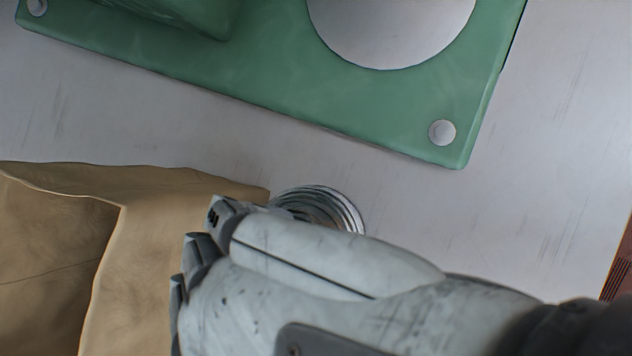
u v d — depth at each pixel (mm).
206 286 104
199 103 363
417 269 89
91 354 176
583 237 310
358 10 304
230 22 317
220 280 103
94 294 167
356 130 308
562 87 312
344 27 306
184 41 330
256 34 320
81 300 268
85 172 223
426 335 78
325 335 85
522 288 317
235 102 357
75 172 218
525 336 68
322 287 92
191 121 364
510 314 77
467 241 324
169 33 333
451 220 326
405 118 301
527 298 83
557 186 313
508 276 319
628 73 305
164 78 368
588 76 309
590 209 309
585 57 310
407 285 86
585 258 310
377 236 336
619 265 889
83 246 256
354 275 90
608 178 307
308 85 313
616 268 895
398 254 93
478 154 323
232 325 96
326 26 308
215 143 360
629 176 305
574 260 311
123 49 340
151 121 370
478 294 82
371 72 305
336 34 307
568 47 312
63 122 386
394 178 334
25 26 359
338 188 342
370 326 83
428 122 298
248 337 94
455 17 292
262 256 99
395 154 334
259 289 97
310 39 313
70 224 240
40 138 390
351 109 308
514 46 318
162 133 369
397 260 91
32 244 218
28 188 209
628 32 305
